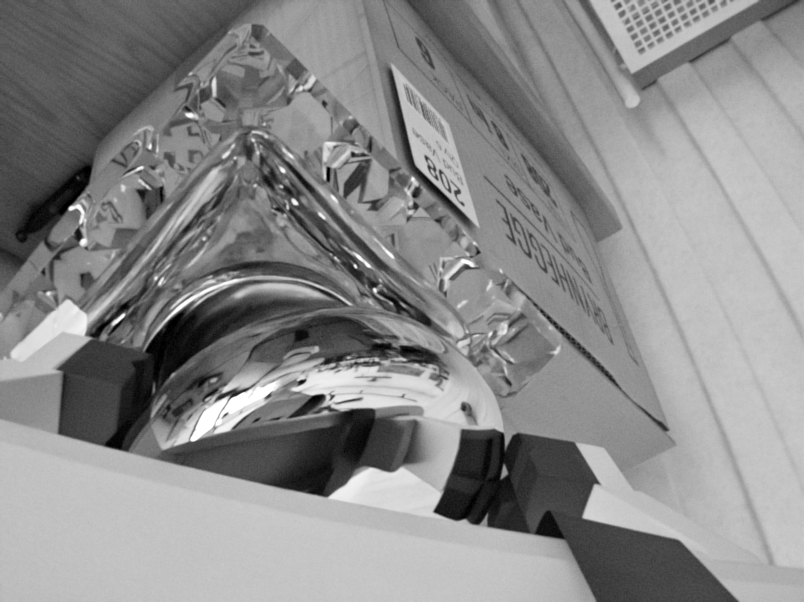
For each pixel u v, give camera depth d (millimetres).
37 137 516
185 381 84
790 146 732
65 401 91
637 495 96
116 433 97
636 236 804
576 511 98
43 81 479
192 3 457
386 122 316
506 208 407
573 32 1002
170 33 471
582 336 419
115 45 470
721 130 787
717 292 718
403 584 50
